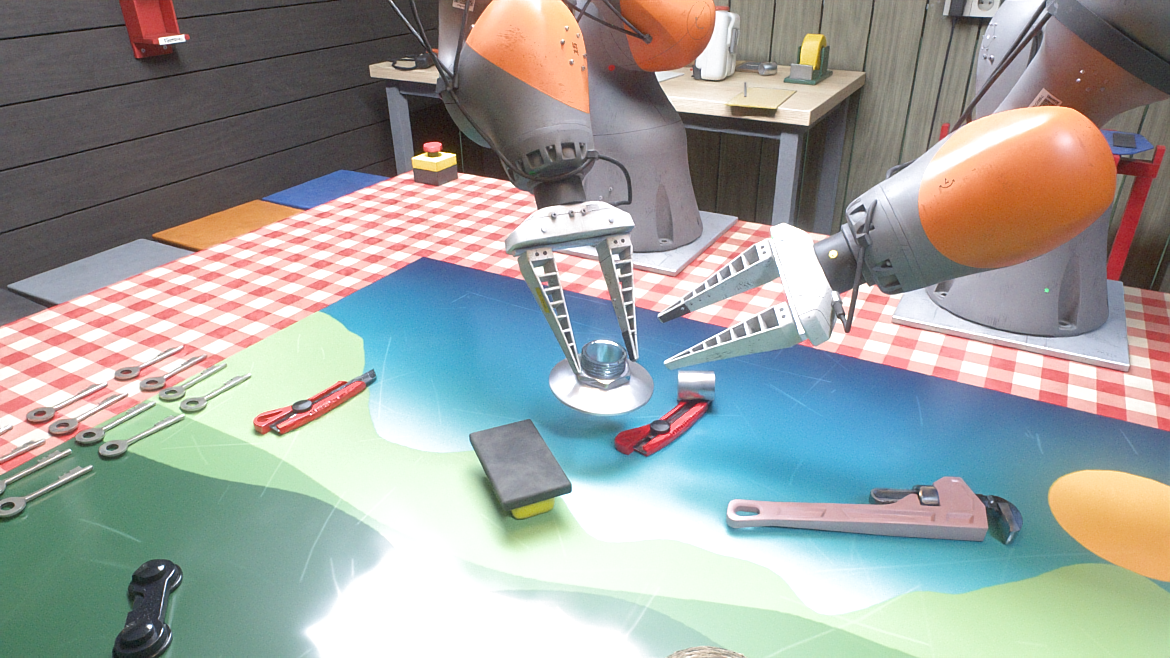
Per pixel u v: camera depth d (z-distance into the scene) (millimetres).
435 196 1610
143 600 645
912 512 722
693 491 781
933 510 722
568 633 628
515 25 789
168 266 1295
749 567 690
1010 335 1043
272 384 965
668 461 824
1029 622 634
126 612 650
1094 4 605
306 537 727
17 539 727
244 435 870
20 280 1852
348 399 932
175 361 1018
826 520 718
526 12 790
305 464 824
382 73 2431
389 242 1384
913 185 668
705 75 2154
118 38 1921
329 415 904
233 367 1002
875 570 686
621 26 1147
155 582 662
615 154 1268
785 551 707
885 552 705
